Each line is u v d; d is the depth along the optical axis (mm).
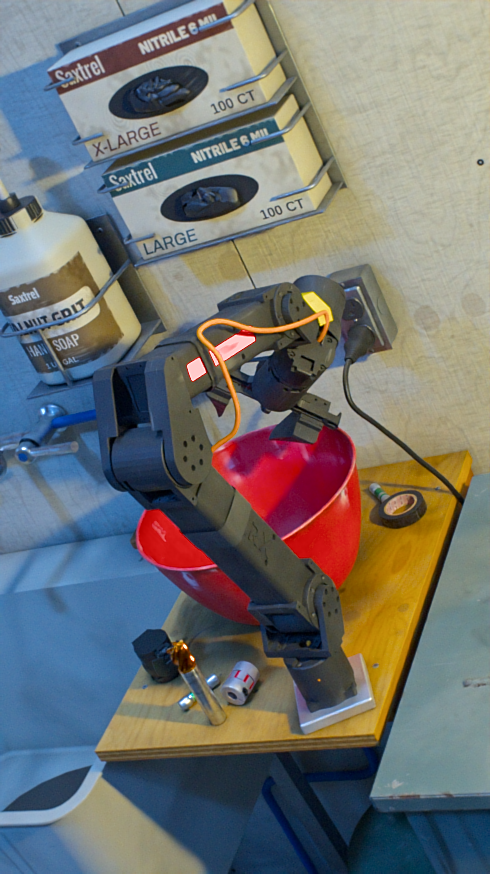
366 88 1458
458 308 1582
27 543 2095
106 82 1474
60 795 2050
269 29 1450
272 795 2229
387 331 1591
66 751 2141
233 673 1453
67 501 2007
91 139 1514
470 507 1570
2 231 1604
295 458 1648
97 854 1541
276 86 1447
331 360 1397
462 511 1570
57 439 1937
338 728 1348
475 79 1411
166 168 1513
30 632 2026
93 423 1894
